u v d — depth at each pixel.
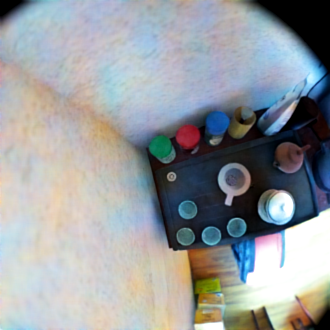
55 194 0.158
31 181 0.129
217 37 0.115
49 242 0.131
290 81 0.162
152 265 0.365
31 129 0.136
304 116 0.173
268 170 0.282
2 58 0.074
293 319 0.433
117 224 0.269
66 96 0.205
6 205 0.096
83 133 0.238
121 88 0.225
